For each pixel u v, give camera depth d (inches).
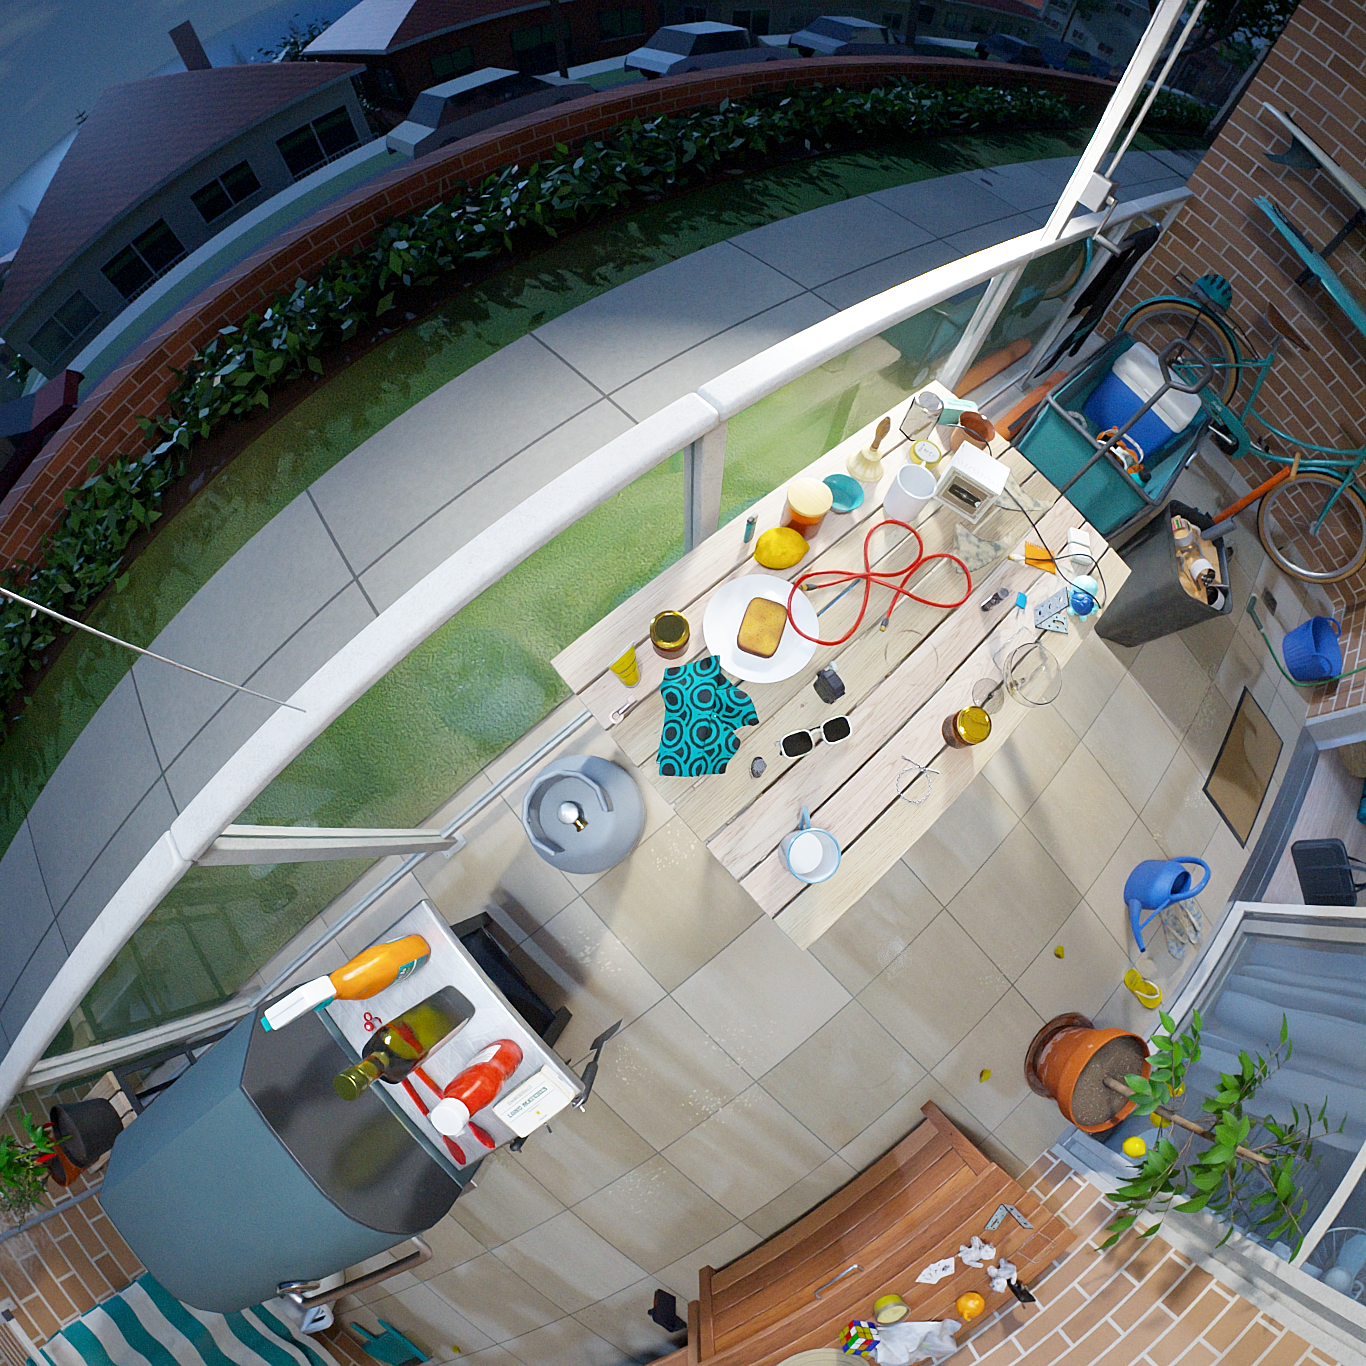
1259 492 61.30
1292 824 62.23
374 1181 18.07
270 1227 14.04
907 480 39.03
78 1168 18.55
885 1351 28.30
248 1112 15.89
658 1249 47.38
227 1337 19.43
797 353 29.65
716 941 58.85
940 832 62.42
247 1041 18.93
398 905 58.49
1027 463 42.37
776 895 33.05
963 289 33.79
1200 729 66.47
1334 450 51.98
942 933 59.23
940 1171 41.43
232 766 22.52
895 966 58.21
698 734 33.52
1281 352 57.13
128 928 19.86
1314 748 65.85
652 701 36.05
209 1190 14.09
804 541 37.12
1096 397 66.37
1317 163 24.95
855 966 58.23
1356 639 62.84
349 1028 25.36
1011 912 59.82
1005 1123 52.12
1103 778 64.35
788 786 34.84
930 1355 28.65
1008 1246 33.13
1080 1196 39.64
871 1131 52.48
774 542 36.23
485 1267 45.01
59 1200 19.79
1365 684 55.24
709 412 28.18
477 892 59.41
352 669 24.02
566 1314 43.24
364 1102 22.30
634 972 57.68
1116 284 49.20
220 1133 15.30
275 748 22.87
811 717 36.02
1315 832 61.85
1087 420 69.98
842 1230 41.61
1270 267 48.23
